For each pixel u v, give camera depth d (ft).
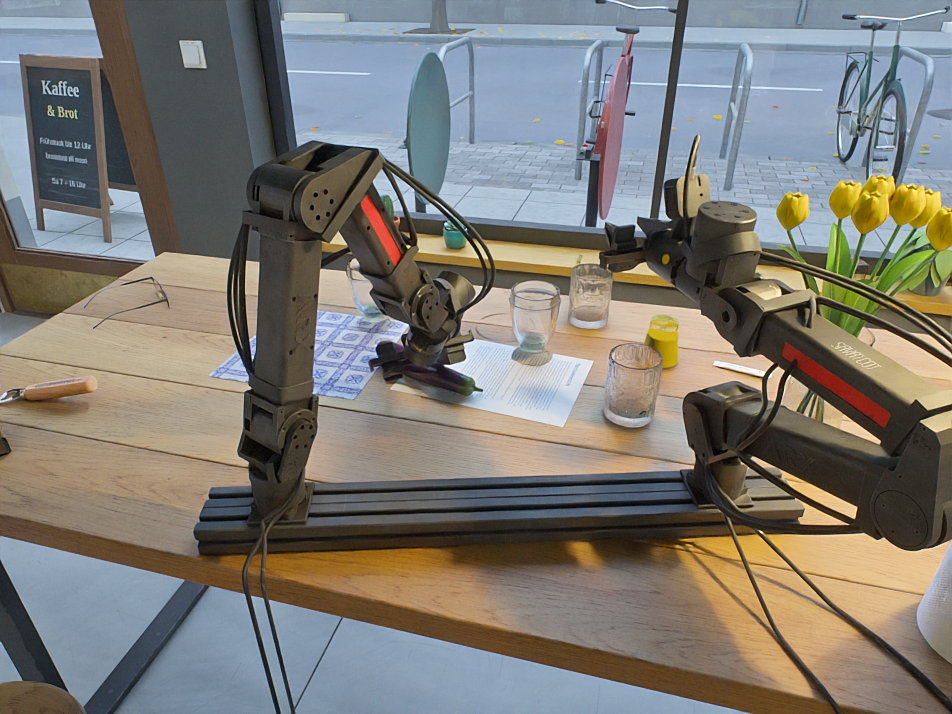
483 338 4.222
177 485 3.074
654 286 7.141
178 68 7.341
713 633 2.385
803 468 2.228
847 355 2.036
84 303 4.694
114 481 3.100
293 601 2.658
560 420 3.471
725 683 2.239
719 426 2.555
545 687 4.877
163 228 8.617
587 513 2.712
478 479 2.892
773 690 2.202
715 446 2.601
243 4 7.120
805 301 2.252
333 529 2.673
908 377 1.946
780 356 2.224
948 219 2.354
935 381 3.761
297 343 2.450
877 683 2.216
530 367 3.916
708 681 2.256
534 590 2.553
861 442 2.143
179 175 8.019
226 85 7.292
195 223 8.303
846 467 2.070
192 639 5.242
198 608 5.491
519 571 2.632
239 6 7.060
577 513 2.713
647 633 2.388
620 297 7.305
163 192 8.279
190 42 7.127
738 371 3.850
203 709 4.754
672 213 2.596
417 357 3.354
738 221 2.348
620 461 3.195
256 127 7.642
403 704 4.775
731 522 2.772
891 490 1.878
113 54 7.593
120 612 5.462
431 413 3.538
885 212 2.452
